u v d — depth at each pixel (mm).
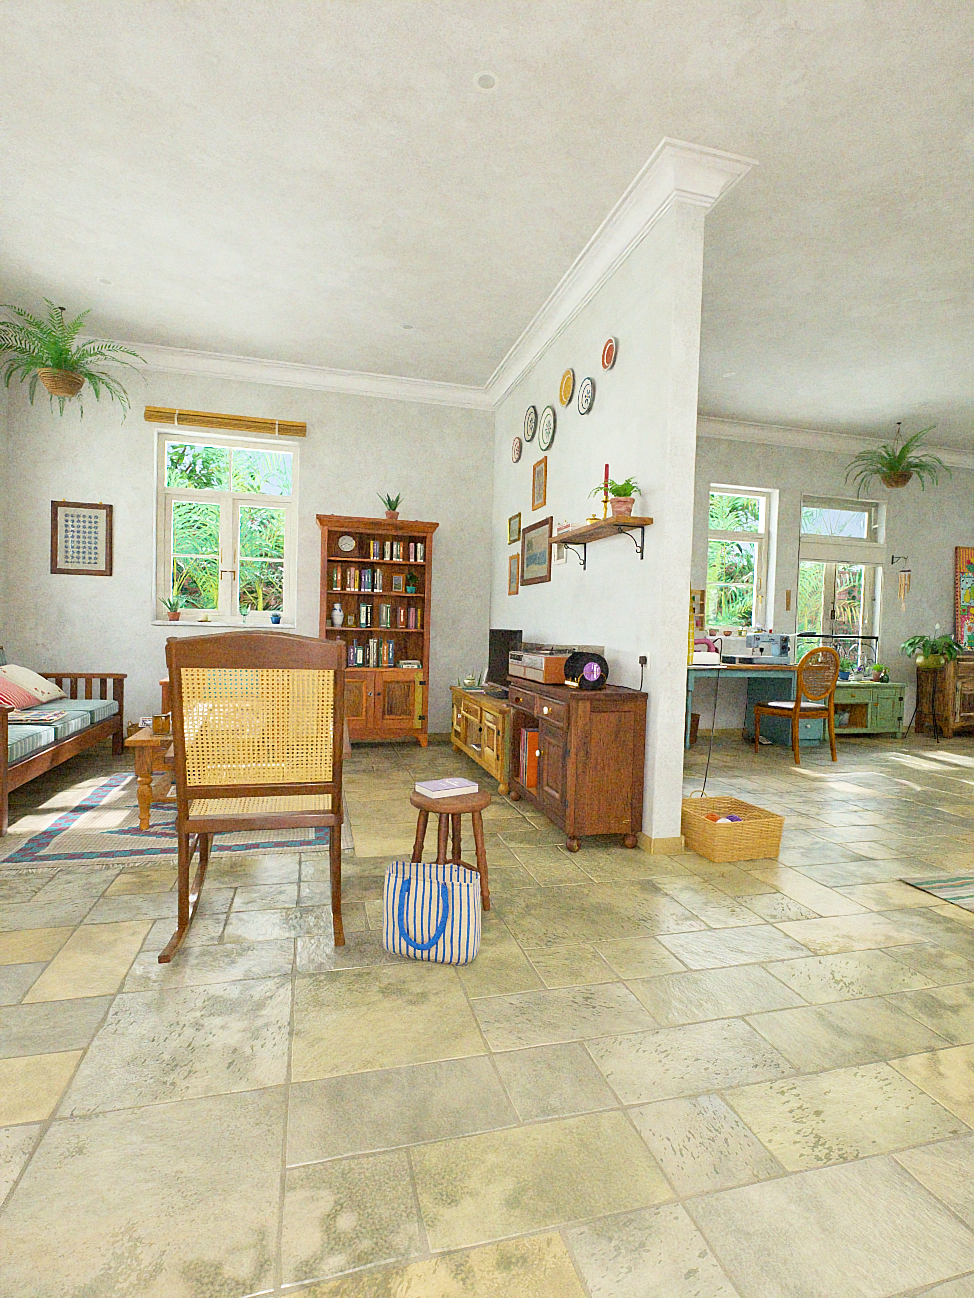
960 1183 1245
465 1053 1582
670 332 2977
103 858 2771
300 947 2074
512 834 3269
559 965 2010
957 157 2818
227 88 2565
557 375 4373
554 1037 1655
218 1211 1142
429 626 5508
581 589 3911
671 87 2499
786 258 3610
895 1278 1057
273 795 2081
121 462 5111
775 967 2036
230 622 5490
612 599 3502
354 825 3346
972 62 2353
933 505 7239
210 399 5261
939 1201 1206
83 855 2799
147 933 2140
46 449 4974
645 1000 1833
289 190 3162
